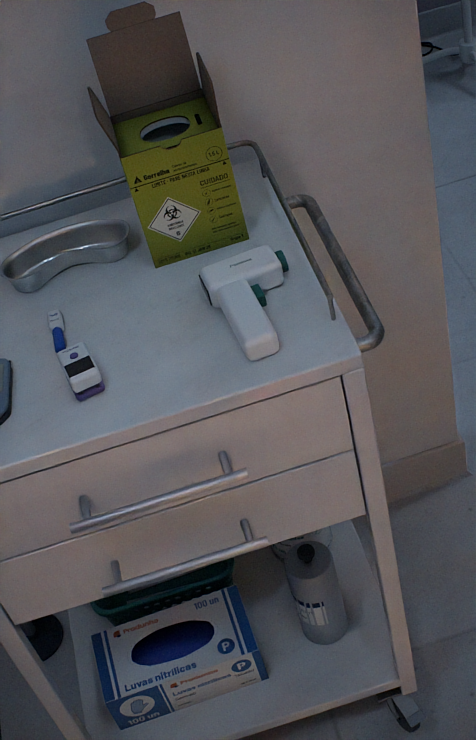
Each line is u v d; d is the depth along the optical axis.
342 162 1.519
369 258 1.644
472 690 1.712
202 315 1.229
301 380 1.138
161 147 1.203
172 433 1.151
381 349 1.775
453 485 2.013
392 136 1.510
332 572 1.556
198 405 1.128
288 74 1.409
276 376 1.135
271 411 1.164
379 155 1.526
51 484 1.158
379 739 1.685
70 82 1.345
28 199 1.440
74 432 1.136
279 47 1.381
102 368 1.199
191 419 1.138
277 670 1.643
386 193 1.572
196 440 1.166
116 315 1.261
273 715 1.590
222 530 1.274
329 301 1.159
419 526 1.963
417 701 1.718
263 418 1.168
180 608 1.658
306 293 1.220
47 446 1.129
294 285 1.235
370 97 1.460
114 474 1.171
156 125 1.270
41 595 1.276
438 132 2.852
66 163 1.419
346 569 1.750
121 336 1.232
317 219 1.376
